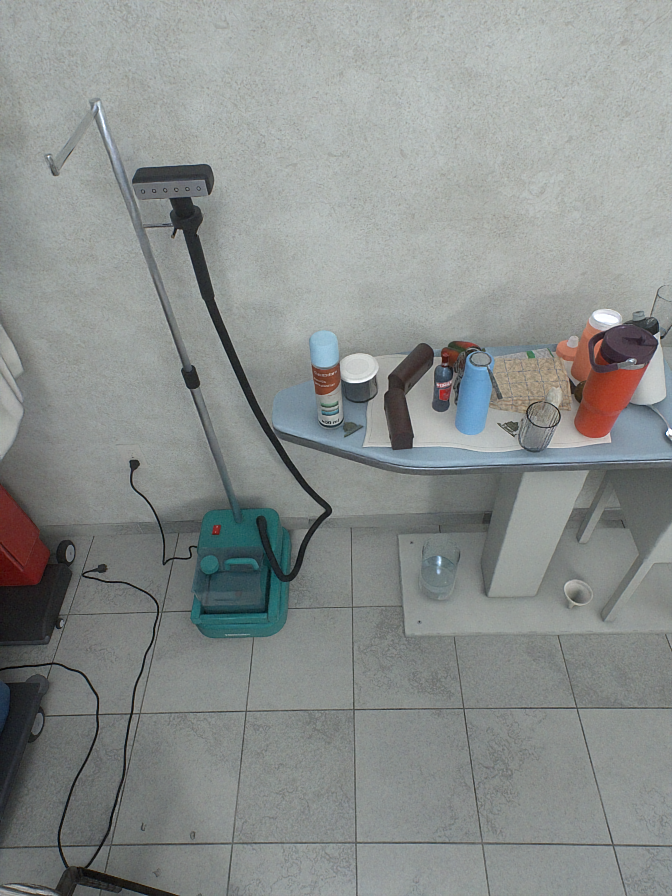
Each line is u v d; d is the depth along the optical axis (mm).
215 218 1276
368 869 1521
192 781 1678
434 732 1718
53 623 1992
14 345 1551
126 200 1094
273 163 1187
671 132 1143
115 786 1684
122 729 1782
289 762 1692
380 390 1374
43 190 1235
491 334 1512
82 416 1756
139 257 1350
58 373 1625
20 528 1891
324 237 1308
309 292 1418
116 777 1698
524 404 1293
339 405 1263
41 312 1470
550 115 1119
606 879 1481
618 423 1262
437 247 1325
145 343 1542
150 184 1032
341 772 1667
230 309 1457
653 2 991
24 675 1911
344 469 1944
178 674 1878
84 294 1428
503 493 1646
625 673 1793
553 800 1593
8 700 1631
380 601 1994
